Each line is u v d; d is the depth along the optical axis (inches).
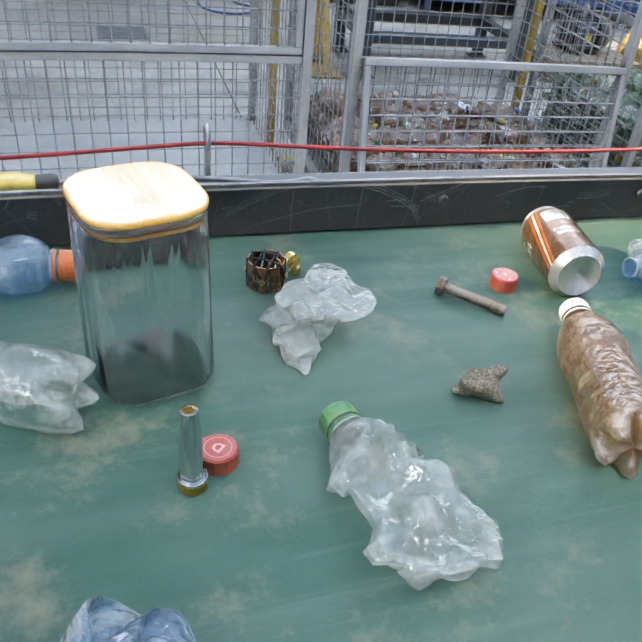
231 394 23.89
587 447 24.03
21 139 97.02
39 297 26.75
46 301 26.61
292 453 22.15
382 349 26.86
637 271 34.24
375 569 19.20
